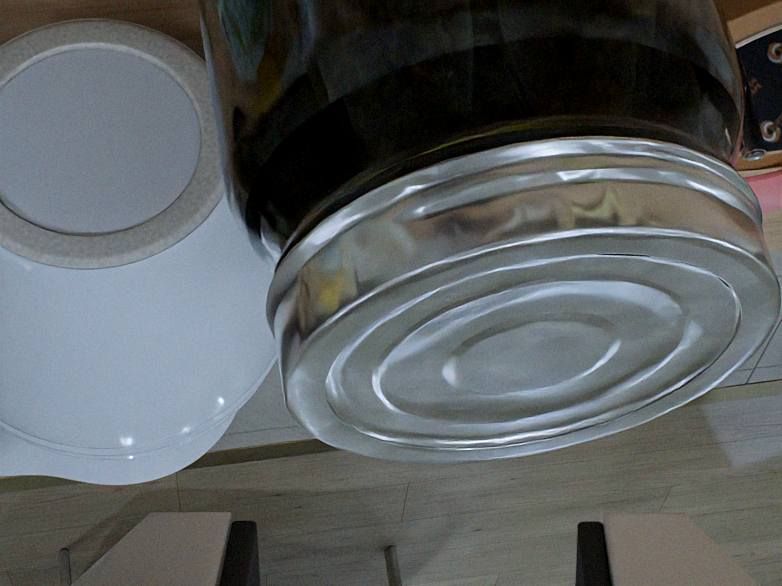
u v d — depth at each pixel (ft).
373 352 0.957
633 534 0.436
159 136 1.410
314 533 10.818
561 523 11.405
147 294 1.383
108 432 1.513
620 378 1.044
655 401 1.075
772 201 1.655
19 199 1.375
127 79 1.432
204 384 1.500
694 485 11.183
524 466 10.405
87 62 1.436
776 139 1.583
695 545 0.431
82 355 1.418
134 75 1.434
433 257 0.875
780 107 1.595
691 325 0.994
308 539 10.893
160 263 1.368
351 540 11.037
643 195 0.888
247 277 1.457
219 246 1.405
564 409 1.070
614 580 0.417
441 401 1.030
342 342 0.931
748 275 0.941
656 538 0.434
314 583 11.649
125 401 1.472
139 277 1.367
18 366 1.445
